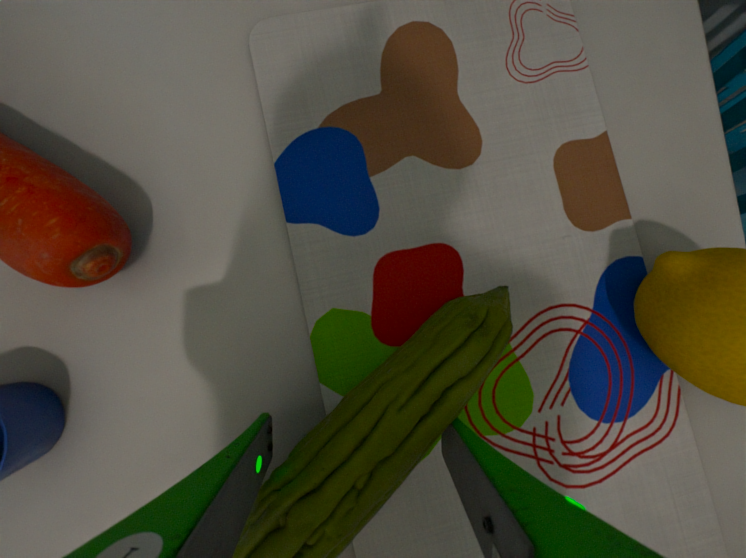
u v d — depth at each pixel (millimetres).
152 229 146
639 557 61
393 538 138
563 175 156
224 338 143
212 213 148
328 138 151
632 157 162
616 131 162
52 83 148
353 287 146
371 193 150
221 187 149
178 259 145
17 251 105
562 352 149
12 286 140
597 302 152
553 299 151
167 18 154
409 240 149
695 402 153
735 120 234
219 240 147
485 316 120
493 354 116
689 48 168
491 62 159
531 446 145
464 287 149
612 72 165
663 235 159
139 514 72
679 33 169
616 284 153
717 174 163
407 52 157
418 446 108
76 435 137
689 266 119
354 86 154
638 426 148
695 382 126
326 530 102
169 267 145
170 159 149
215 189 149
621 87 164
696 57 168
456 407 112
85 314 141
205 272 145
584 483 145
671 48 168
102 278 127
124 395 139
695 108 166
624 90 164
